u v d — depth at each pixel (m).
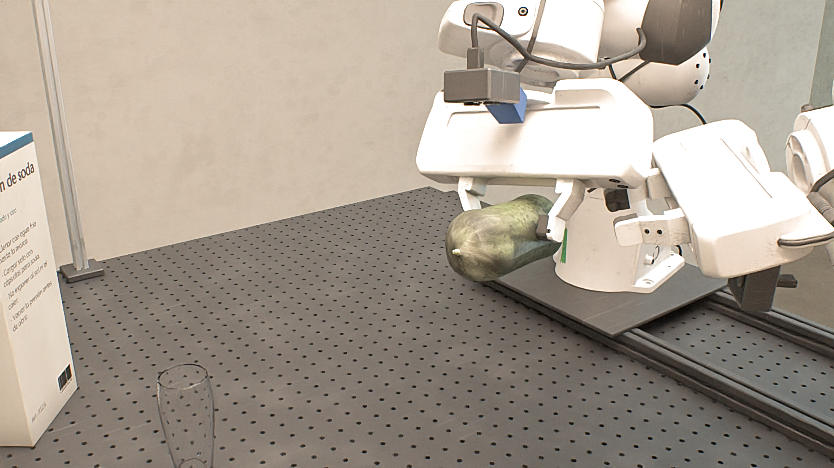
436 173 0.661
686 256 3.151
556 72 0.646
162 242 1.800
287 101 1.889
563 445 0.874
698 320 1.160
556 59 0.609
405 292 1.255
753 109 3.143
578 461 0.847
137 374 1.018
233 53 1.773
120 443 0.877
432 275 1.318
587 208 1.156
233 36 1.761
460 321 1.160
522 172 0.605
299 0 1.832
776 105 3.242
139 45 1.643
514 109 0.592
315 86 1.923
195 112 1.759
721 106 2.999
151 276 1.315
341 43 1.932
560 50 0.606
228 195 1.866
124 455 0.856
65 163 1.253
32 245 0.869
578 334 1.120
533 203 0.623
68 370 0.959
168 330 1.133
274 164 1.917
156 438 0.886
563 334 1.121
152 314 1.186
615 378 1.008
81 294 1.248
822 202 0.501
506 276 1.224
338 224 1.554
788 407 0.896
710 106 2.955
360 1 1.930
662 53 0.686
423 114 2.147
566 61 0.612
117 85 1.640
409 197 1.717
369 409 0.943
